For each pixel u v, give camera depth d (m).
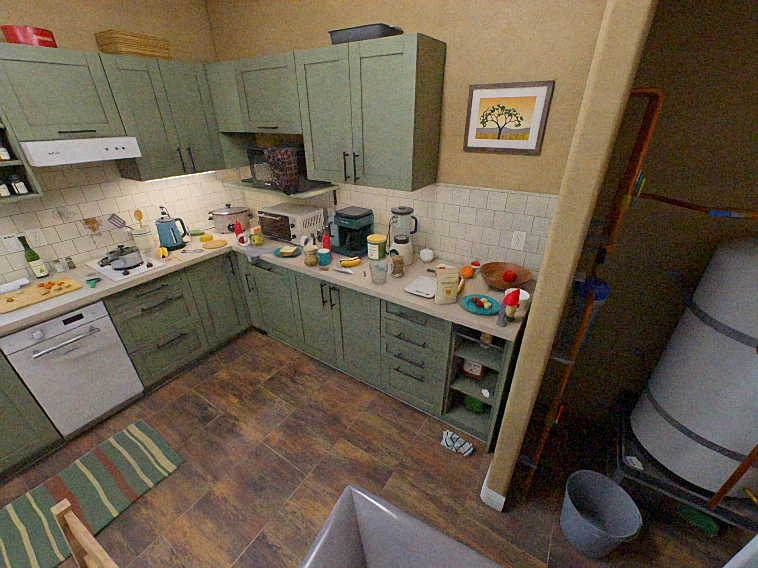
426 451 1.933
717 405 1.228
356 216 2.097
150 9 2.226
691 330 1.293
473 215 1.975
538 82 1.534
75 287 1.887
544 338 1.153
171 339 2.338
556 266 1.034
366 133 1.806
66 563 1.468
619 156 1.491
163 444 1.983
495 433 2.036
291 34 2.185
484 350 1.798
